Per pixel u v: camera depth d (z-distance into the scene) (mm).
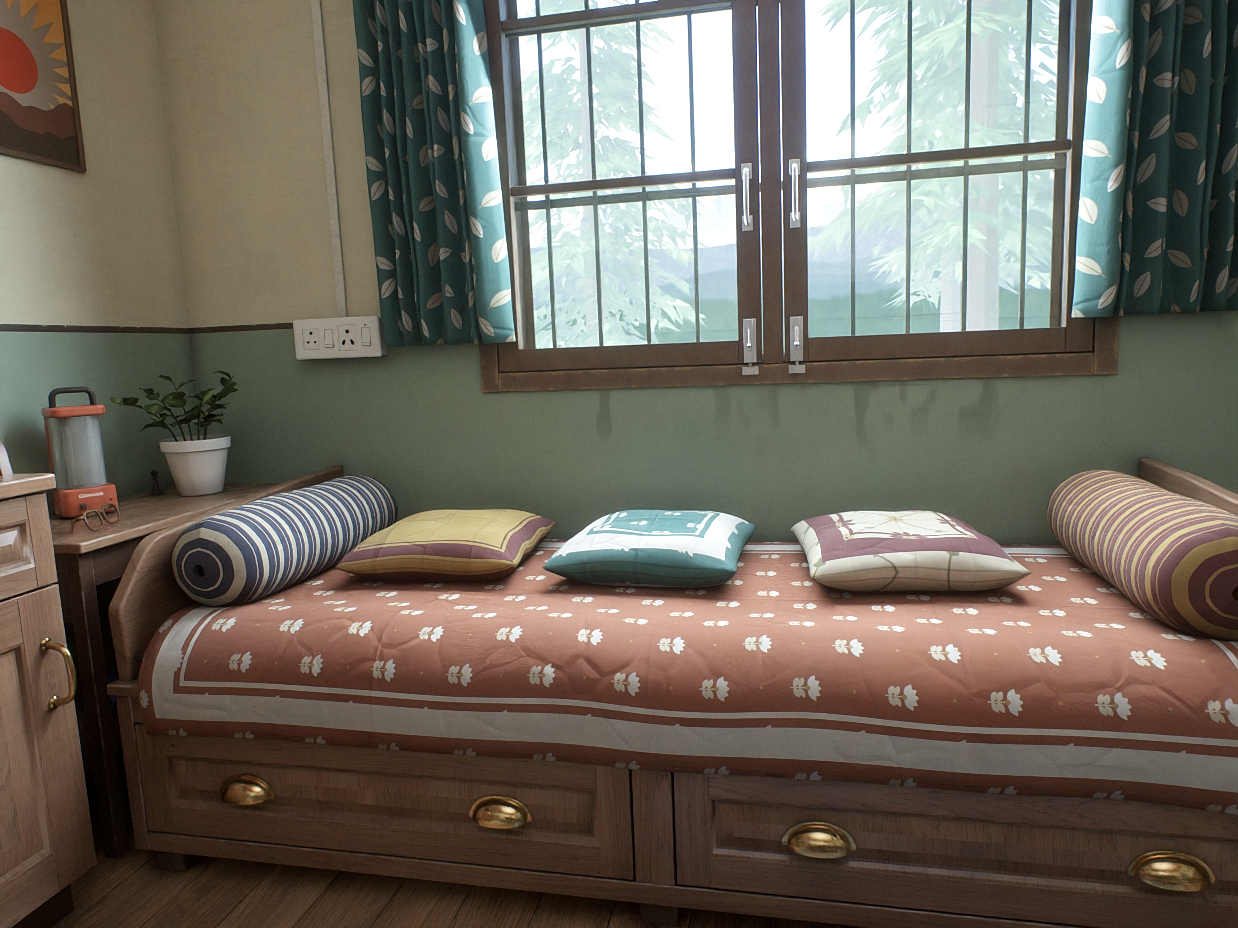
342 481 1811
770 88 1711
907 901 1145
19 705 1212
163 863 1443
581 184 1827
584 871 1245
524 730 1207
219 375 2092
